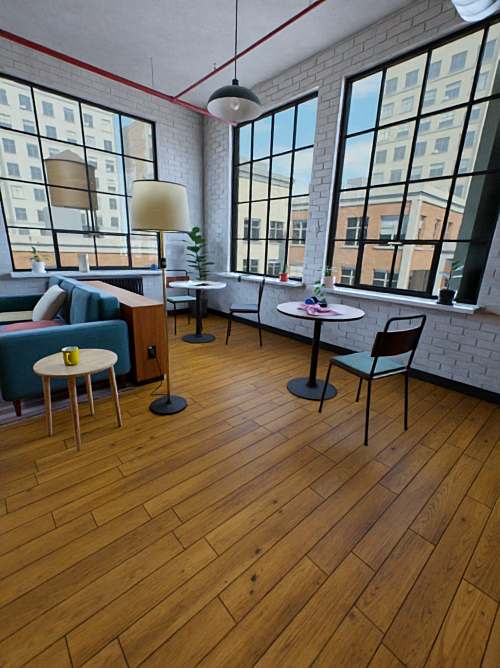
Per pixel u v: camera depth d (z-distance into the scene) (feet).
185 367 10.300
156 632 3.306
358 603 3.644
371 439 6.766
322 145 11.361
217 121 15.476
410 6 8.726
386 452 6.352
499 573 4.066
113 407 7.662
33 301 11.330
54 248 13.461
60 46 11.209
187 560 4.045
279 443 6.498
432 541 4.455
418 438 6.877
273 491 5.220
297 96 11.939
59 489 5.113
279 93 12.433
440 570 4.061
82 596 3.613
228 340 13.415
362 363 6.965
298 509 4.885
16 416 7.108
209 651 3.172
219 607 3.546
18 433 6.532
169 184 6.015
